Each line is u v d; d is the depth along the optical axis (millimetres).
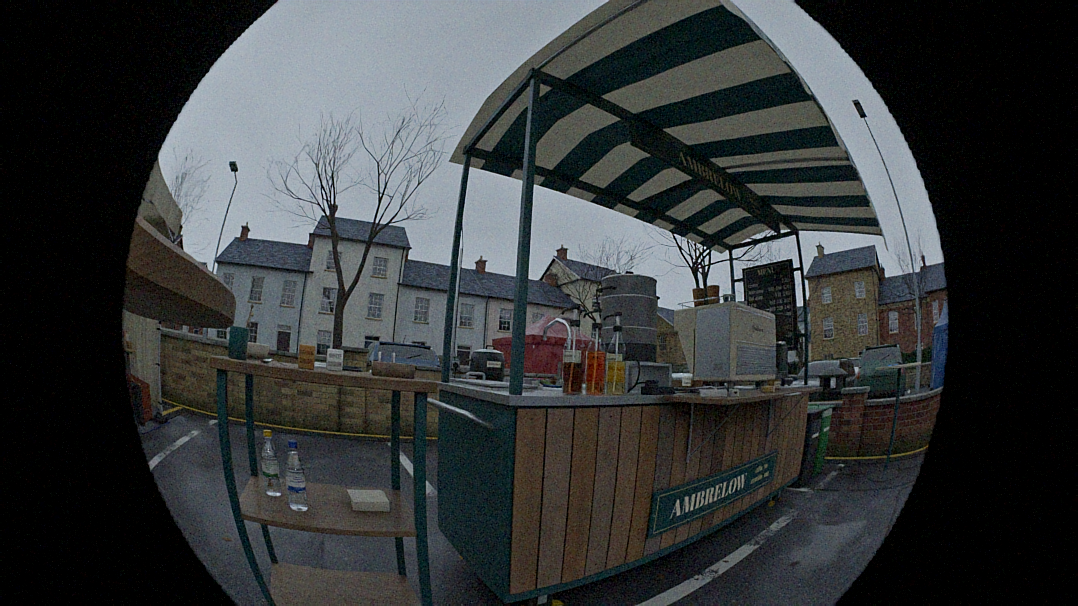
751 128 1359
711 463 1607
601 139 1972
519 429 1138
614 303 1637
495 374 3467
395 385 916
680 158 1695
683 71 1107
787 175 1691
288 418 4028
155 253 78
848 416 2946
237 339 755
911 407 2060
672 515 1434
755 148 1542
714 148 1727
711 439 1609
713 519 1614
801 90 895
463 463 1457
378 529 868
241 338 765
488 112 1744
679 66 1082
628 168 2228
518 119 1809
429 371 5076
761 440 1880
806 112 1021
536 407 1186
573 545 1192
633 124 1548
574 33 1032
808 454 2440
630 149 2026
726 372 1944
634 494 1350
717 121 1410
